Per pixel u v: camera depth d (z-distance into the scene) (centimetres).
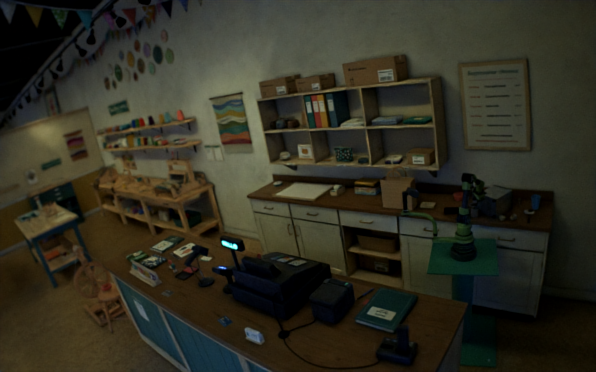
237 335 165.5
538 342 214.5
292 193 360.2
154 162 600.8
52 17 527.0
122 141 624.0
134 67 537.3
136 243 545.6
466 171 272.0
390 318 153.4
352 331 154.1
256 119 402.2
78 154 724.4
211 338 179.7
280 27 334.4
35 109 1119.2
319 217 332.6
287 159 369.1
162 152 569.3
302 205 341.0
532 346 213.2
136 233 588.8
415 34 257.3
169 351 254.8
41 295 419.5
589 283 229.1
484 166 260.7
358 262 349.6
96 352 297.0
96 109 702.0
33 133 643.0
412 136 291.3
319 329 159.9
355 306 170.9
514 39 212.5
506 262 230.6
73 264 505.0
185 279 226.0
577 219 223.7
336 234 326.7
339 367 134.8
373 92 294.1
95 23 581.9
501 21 213.4
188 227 477.6
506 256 228.7
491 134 246.8
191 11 405.4
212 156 480.0
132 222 648.9
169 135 536.0
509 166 247.4
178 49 447.4
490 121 243.9
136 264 245.0
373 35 279.6
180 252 266.1
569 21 183.7
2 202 598.8
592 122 196.6
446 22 238.6
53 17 529.2
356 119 307.6
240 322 175.1
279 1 323.2
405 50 267.6
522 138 232.4
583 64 188.0
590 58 183.5
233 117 421.4
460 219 209.9
